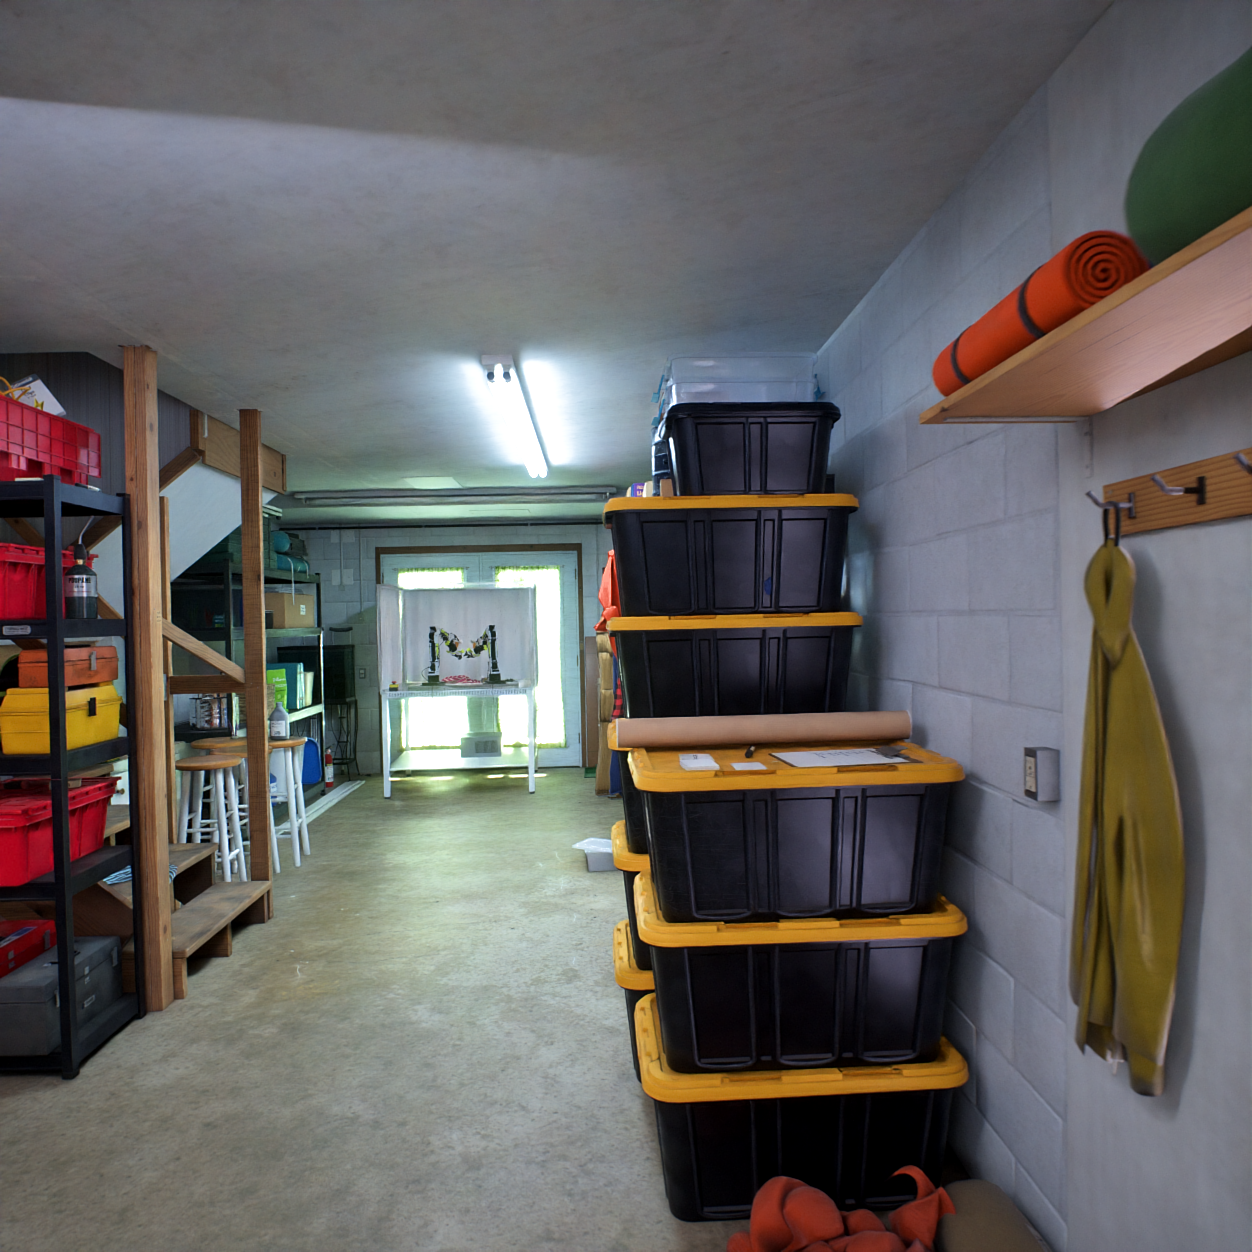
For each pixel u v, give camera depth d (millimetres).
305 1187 2193
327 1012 3199
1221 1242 1273
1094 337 1122
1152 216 978
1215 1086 1287
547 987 3387
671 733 2355
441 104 1745
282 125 1802
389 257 2483
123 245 2348
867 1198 2059
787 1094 1984
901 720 2383
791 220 2305
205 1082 2712
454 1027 3065
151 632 3220
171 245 2359
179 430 4241
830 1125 2036
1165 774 1312
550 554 8373
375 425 4617
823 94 1739
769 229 2358
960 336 1475
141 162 1927
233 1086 2687
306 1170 2263
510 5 1462
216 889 4078
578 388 3969
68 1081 2721
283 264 2510
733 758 2237
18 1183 2211
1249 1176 1216
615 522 2638
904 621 2578
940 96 1750
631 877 2618
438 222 2271
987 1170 2071
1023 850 1873
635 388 3991
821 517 2626
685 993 2021
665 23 1517
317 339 3188
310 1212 2098
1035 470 1788
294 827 5142
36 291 2647
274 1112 2539
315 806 6706
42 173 1956
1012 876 1933
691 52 1599
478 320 3031
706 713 2650
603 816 6293
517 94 1718
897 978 2041
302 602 6902
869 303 2838
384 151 1916
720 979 2027
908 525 2529
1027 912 1858
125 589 3150
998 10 1494
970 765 2139
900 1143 2049
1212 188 887
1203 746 1307
